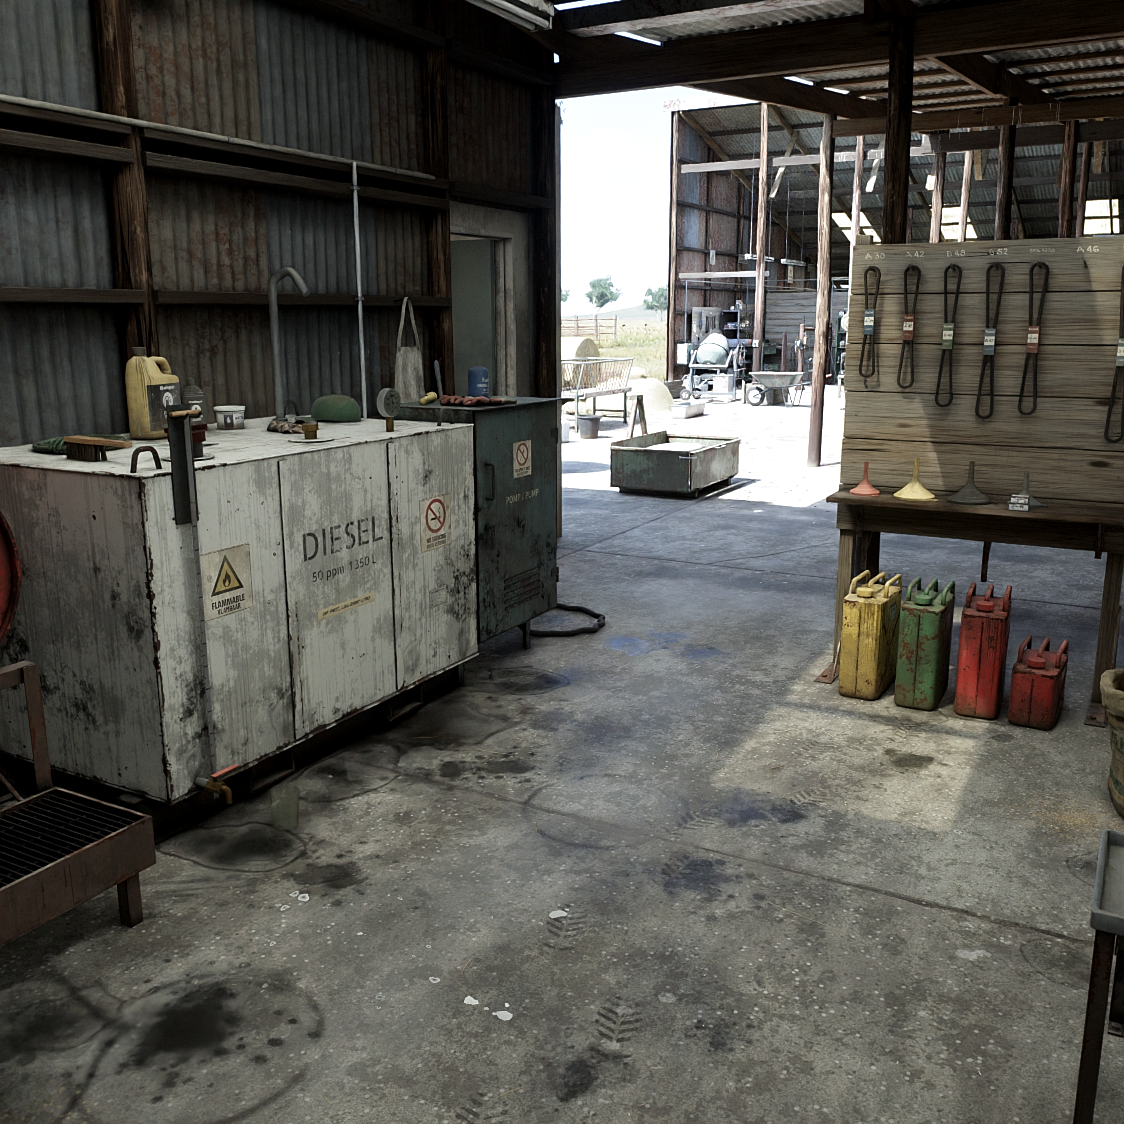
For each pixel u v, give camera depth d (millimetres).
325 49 4966
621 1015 2396
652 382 17488
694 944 2666
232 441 3668
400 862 3073
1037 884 2940
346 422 4315
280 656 3407
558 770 3691
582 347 18411
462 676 4565
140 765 3109
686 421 15868
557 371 7322
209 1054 2275
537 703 4332
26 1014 2404
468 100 5998
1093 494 4134
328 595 3579
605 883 2954
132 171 3982
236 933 2722
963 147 13891
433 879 2979
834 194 23478
